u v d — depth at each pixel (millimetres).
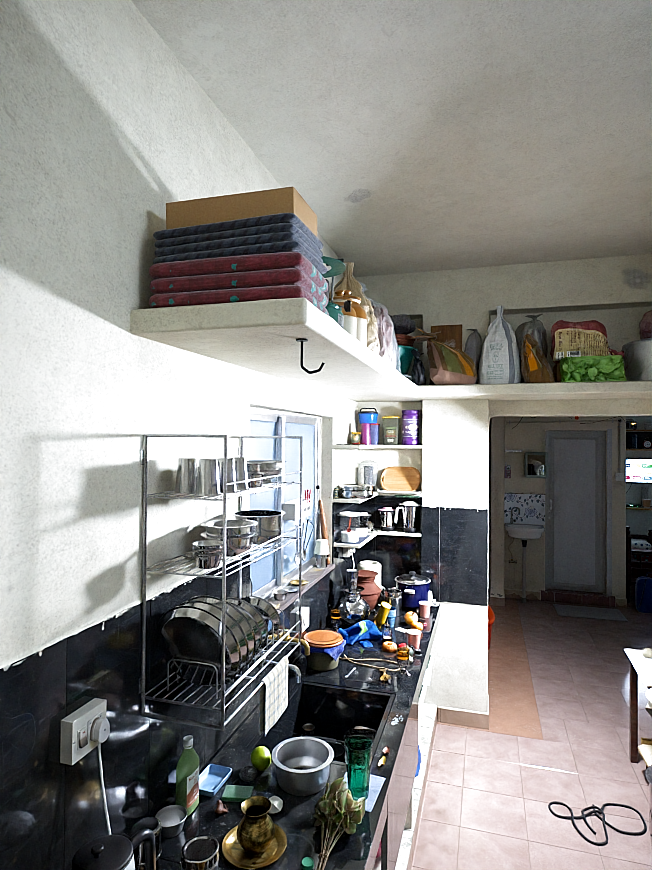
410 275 3648
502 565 6055
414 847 2433
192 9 1424
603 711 3707
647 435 7397
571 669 4386
